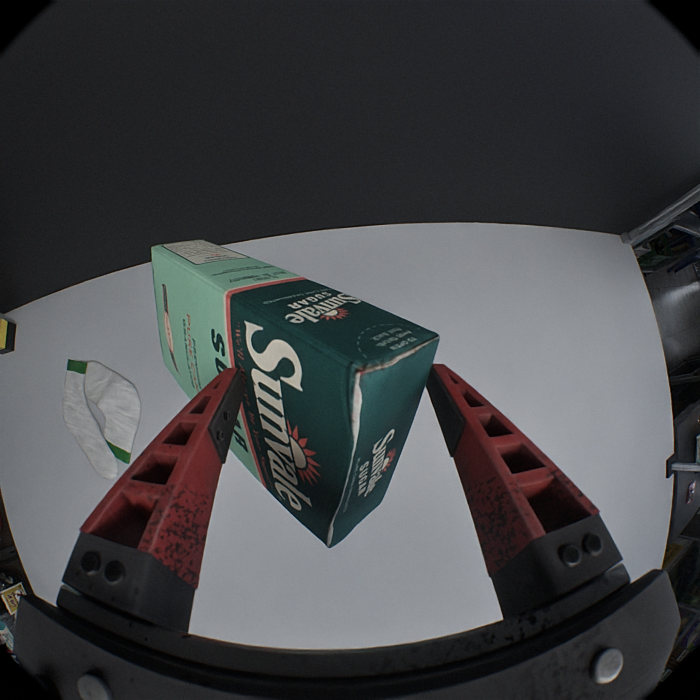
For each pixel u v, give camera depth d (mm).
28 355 411
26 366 406
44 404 398
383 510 433
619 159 321
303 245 511
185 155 280
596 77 177
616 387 520
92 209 297
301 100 247
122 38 105
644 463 490
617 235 625
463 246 542
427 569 415
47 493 359
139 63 140
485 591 410
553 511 50
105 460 388
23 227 247
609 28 97
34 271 351
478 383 489
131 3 74
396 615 391
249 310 88
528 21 134
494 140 327
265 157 323
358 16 153
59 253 346
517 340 513
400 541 424
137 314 458
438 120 294
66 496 368
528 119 279
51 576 306
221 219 427
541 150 338
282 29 157
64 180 224
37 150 159
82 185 249
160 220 382
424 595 403
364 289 504
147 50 131
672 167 290
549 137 307
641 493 473
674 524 527
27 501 342
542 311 532
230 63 181
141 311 460
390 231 532
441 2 134
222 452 74
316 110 265
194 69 174
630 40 96
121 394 412
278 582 390
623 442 495
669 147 243
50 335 428
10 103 80
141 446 414
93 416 407
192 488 55
